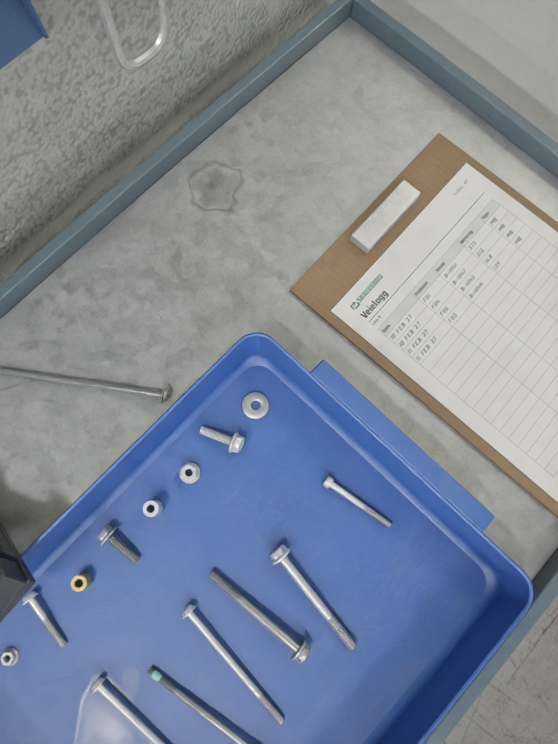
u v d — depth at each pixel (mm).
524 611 382
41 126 481
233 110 524
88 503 412
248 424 455
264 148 522
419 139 529
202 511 438
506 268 493
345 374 471
